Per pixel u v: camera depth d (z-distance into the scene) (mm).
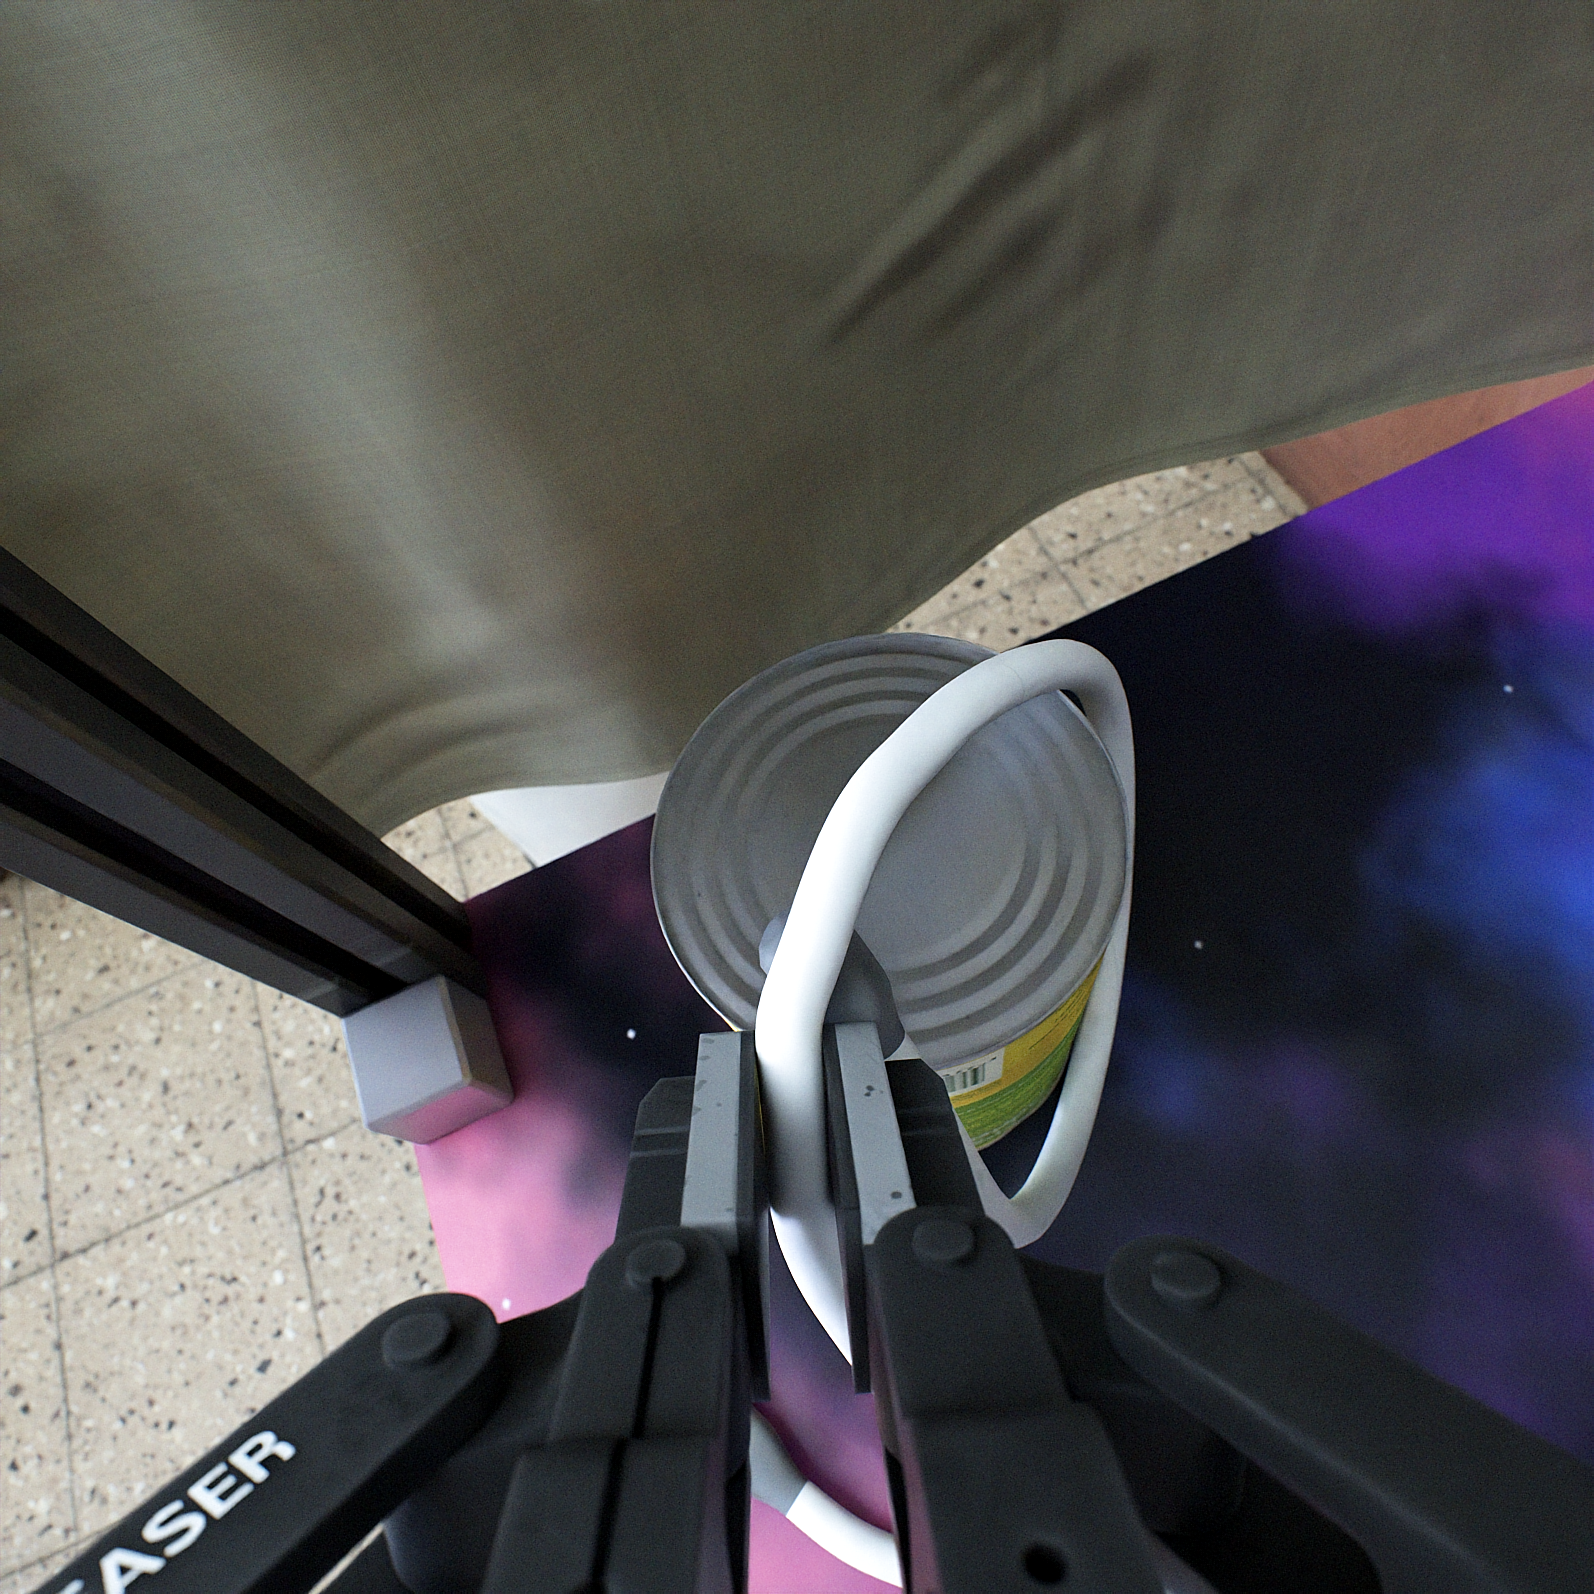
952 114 183
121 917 185
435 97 135
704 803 171
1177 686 279
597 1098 257
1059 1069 224
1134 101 207
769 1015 120
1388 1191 222
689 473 208
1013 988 151
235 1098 1065
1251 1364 74
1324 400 294
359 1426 74
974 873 159
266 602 215
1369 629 277
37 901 1206
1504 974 236
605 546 212
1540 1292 210
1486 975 237
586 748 276
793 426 217
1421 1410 70
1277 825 259
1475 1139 223
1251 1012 241
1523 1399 204
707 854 167
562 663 241
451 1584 81
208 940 202
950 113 183
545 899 282
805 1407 222
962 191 198
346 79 130
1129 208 228
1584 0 211
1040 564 1180
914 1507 68
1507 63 218
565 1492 63
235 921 203
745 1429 91
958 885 158
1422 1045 233
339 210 143
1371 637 276
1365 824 255
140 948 1158
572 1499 62
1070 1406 67
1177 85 207
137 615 205
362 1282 969
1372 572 284
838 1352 226
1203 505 1178
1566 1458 66
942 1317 80
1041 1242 228
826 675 178
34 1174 1066
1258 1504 85
